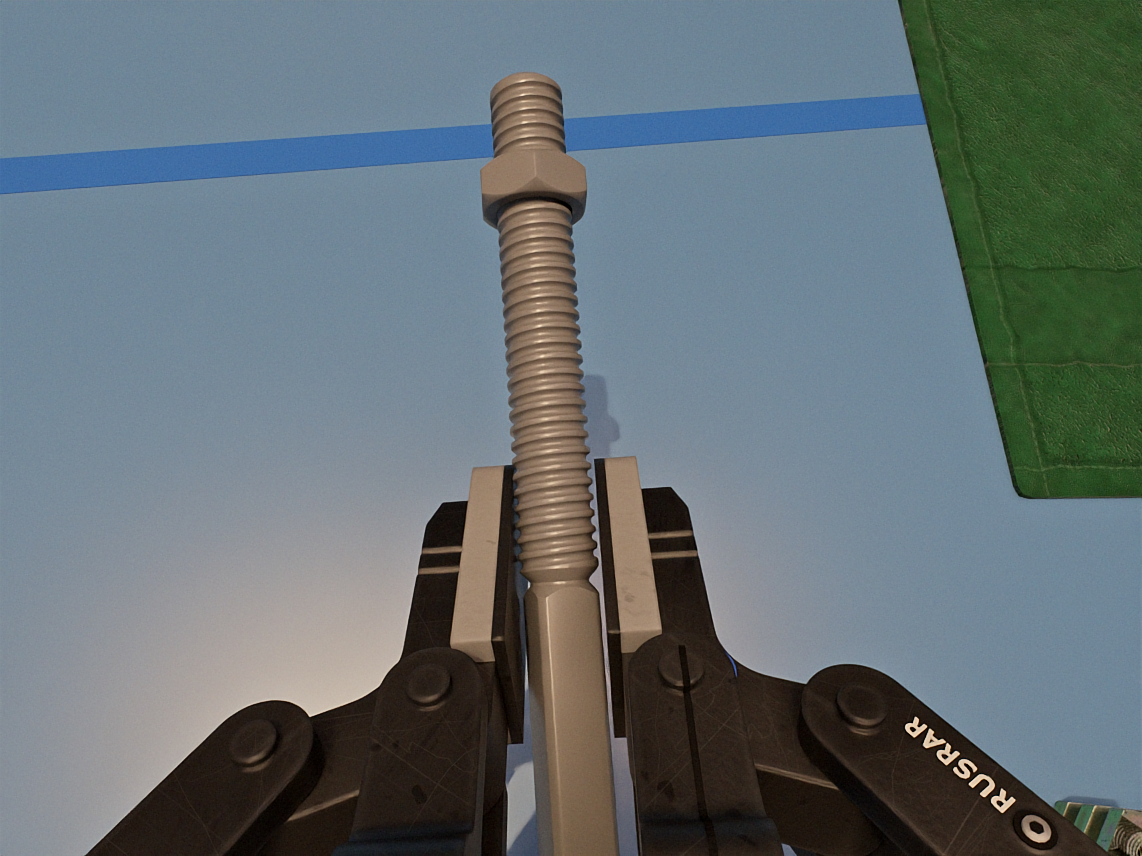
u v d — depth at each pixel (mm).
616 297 263
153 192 263
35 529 222
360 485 233
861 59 310
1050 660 230
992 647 230
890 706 83
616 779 210
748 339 261
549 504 112
